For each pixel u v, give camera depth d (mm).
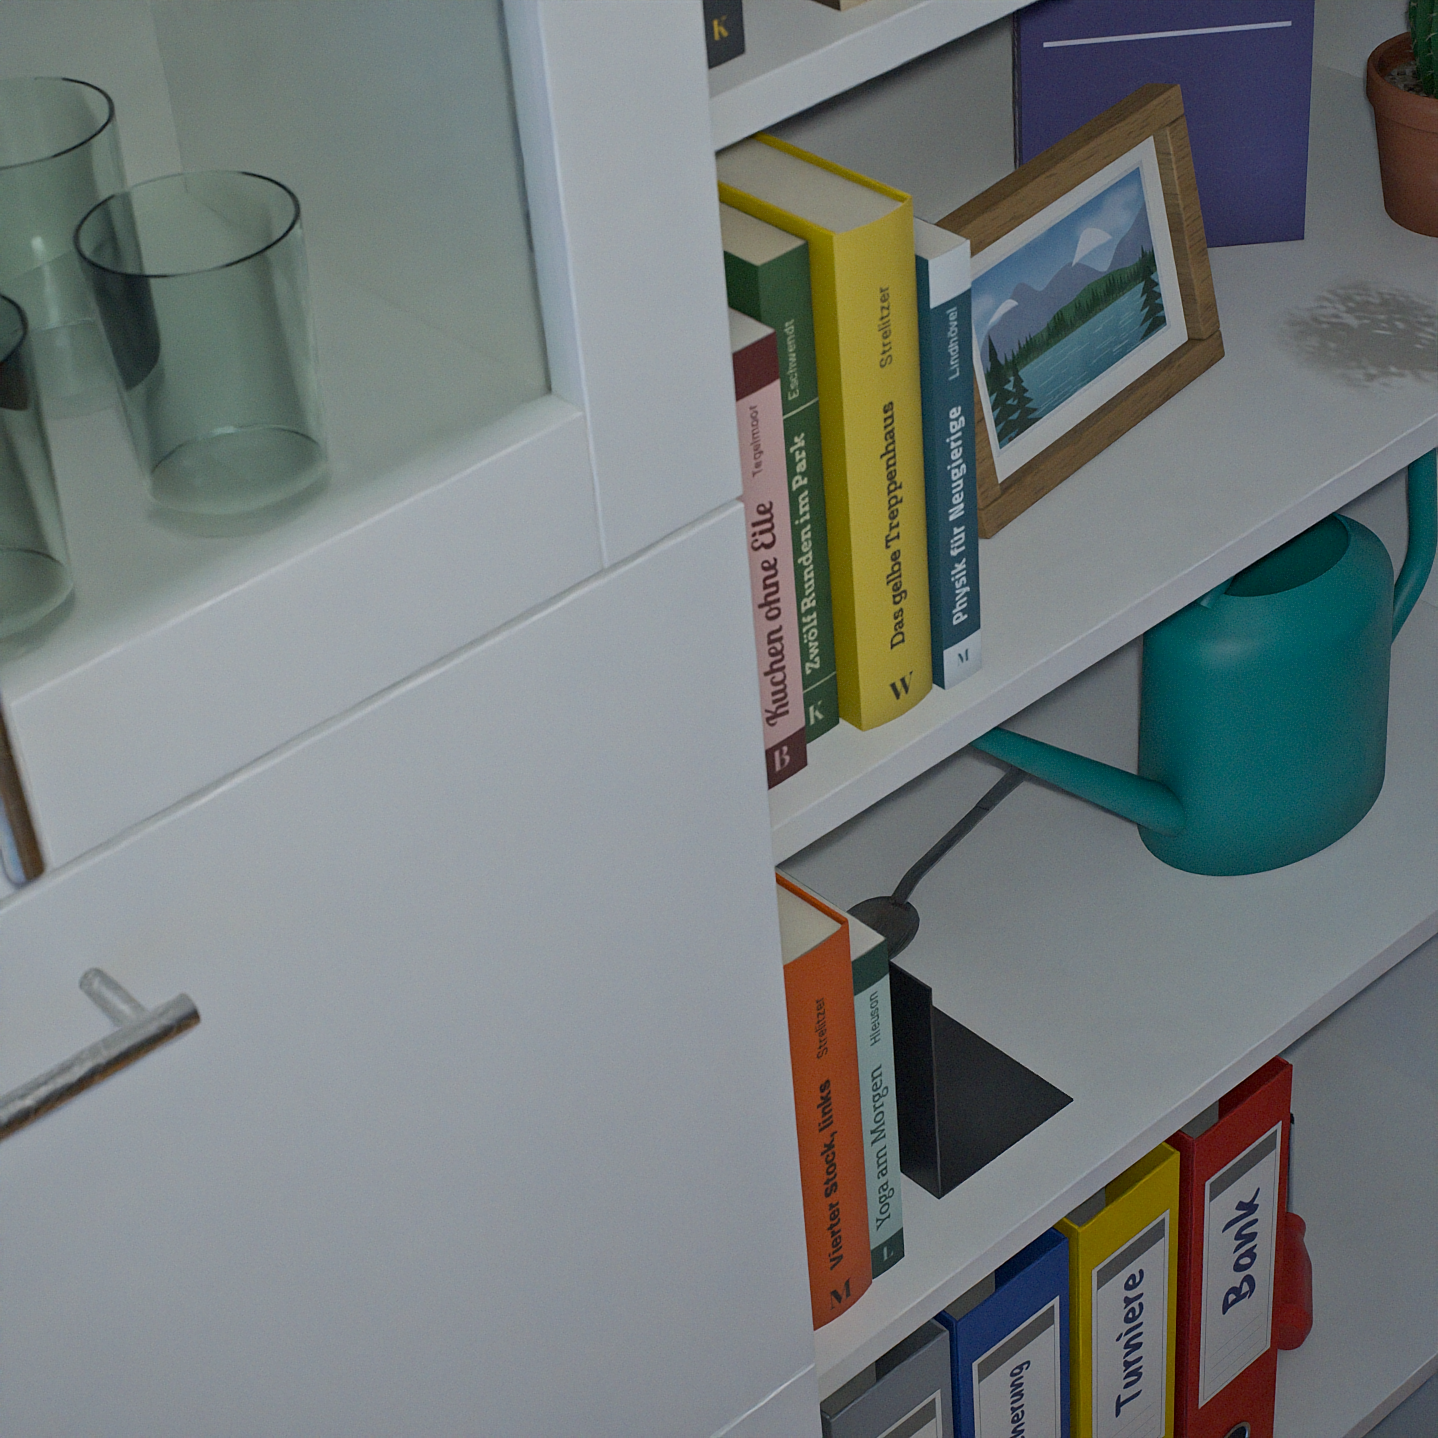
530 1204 1079
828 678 1149
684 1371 1190
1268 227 1441
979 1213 1369
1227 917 1518
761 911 1098
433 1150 1030
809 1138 1254
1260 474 1285
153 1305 968
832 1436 1347
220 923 917
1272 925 1511
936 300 1076
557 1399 1140
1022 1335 1426
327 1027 968
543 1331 1116
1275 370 1352
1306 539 1565
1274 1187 1541
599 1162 1096
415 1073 1007
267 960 937
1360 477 1292
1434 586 1712
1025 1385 1448
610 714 997
